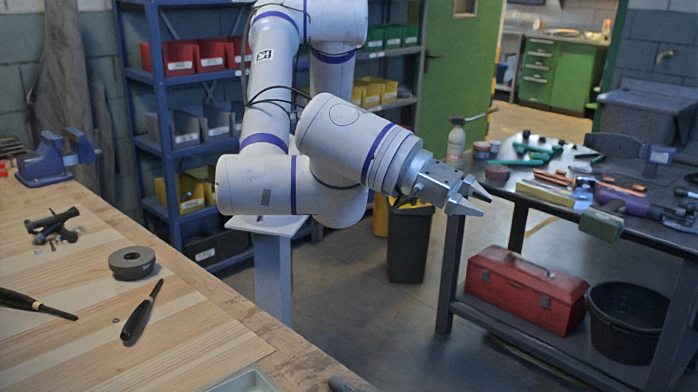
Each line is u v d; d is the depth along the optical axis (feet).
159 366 3.552
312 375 3.529
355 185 2.786
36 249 4.897
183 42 8.957
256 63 3.629
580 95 21.319
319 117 2.573
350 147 2.526
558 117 21.796
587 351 7.403
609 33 21.699
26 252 4.843
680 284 5.947
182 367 3.549
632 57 12.745
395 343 8.527
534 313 7.861
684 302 5.968
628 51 12.771
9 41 7.526
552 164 7.878
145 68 8.514
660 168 7.858
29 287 4.342
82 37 8.165
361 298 9.637
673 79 12.283
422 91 13.429
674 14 11.951
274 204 2.875
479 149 7.901
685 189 6.814
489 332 8.859
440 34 13.239
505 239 11.899
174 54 8.705
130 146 9.195
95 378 3.436
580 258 11.223
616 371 7.055
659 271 10.840
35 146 8.027
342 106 2.605
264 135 3.071
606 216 5.910
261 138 3.051
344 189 2.785
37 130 8.100
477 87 15.033
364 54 10.838
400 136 2.511
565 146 8.695
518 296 7.976
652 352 7.025
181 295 4.300
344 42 4.309
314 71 4.682
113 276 4.524
